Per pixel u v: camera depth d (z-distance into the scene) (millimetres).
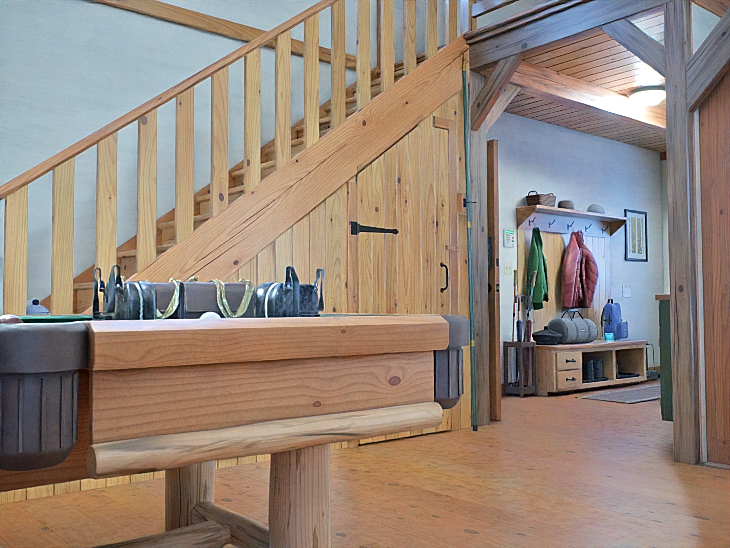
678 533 2640
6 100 4055
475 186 5052
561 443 4360
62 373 1174
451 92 4929
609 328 7487
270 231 3963
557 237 7296
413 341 1650
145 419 1283
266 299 1852
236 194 4392
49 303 4135
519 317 6584
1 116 4035
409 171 4640
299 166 4102
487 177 5306
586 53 5265
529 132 7083
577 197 7565
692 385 3789
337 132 4286
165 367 1310
